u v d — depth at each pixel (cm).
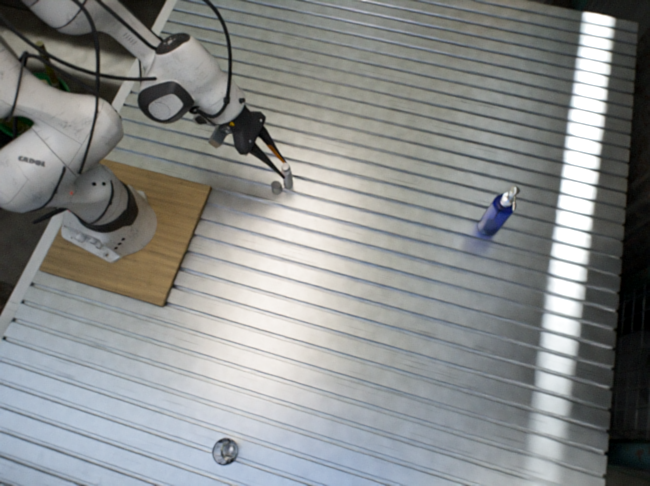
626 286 138.4
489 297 113.3
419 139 127.7
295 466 100.1
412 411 103.5
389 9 144.0
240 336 110.0
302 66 137.0
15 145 82.3
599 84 132.8
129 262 115.4
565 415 102.6
